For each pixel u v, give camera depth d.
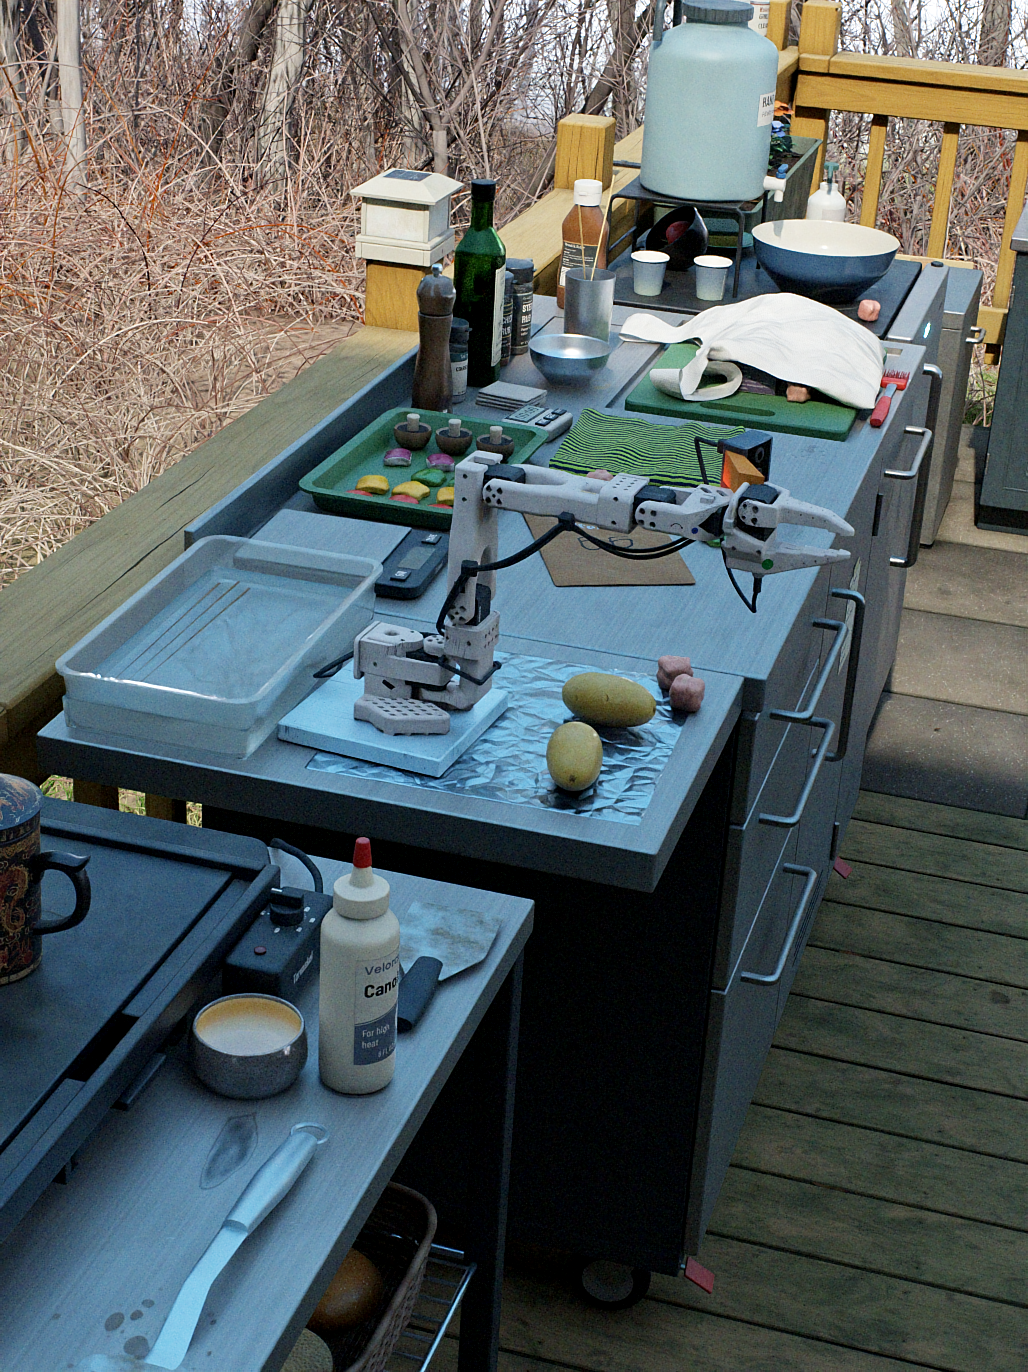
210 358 6.779
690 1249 2.503
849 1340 2.624
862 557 2.957
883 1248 2.780
